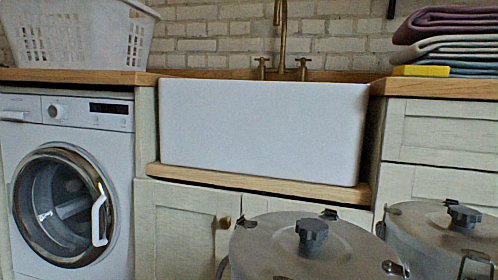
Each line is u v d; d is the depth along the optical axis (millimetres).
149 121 851
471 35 710
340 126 685
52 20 1284
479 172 578
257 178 755
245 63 1301
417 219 329
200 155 805
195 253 809
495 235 291
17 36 1128
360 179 883
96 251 906
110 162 896
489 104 556
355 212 658
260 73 1206
